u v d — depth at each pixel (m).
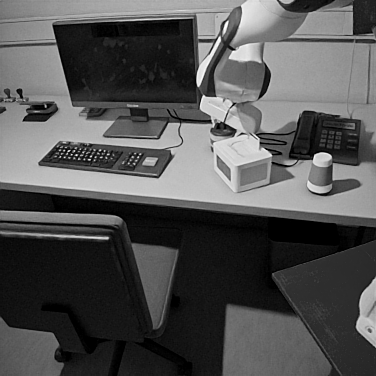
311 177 0.931
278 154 1.136
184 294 1.613
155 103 1.283
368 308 0.589
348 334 0.593
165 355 1.288
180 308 1.553
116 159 1.136
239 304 1.551
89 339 1.019
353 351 0.568
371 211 0.880
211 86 0.858
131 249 0.732
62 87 1.735
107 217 0.679
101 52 1.213
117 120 1.415
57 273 0.750
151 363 1.356
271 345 1.384
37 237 0.681
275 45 1.390
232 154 0.973
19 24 1.561
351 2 0.524
